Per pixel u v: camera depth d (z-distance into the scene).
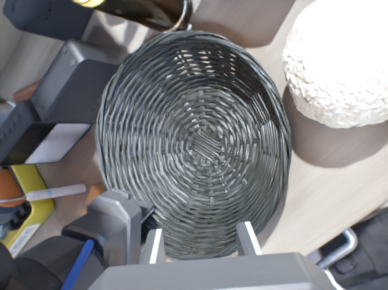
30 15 0.490
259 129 0.409
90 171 0.574
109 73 0.462
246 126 0.420
